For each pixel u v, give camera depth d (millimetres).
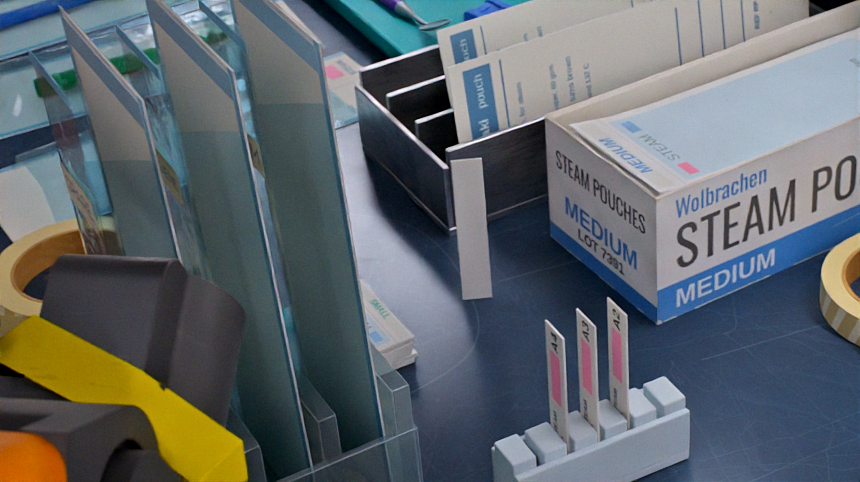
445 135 1069
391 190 1105
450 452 893
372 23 1292
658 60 1098
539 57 1055
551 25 1107
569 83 1072
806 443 879
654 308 965
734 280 986
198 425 472
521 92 1058
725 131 998
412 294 1010
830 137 972
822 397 908
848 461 866
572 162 992
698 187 935
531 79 1058
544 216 1068
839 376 921
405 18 1295
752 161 947
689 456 877
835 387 914
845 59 1060
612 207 968
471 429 907
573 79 1072
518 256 1034
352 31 1292
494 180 1052
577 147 980
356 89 1119
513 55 1046
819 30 1086
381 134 1104
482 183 958
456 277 1021
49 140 1189
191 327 512
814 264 1006
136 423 435
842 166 989
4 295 1005
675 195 928
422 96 1096
